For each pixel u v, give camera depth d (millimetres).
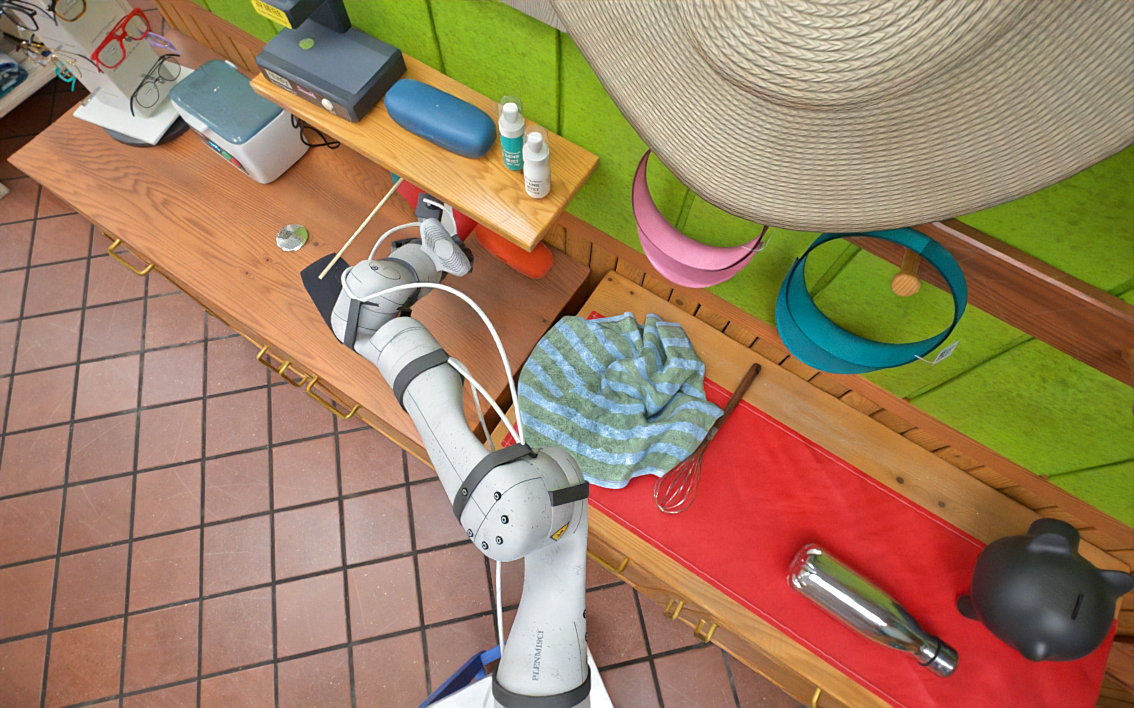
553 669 518
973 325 655
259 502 1741
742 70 276
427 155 783
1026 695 789
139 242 1077
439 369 592
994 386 715
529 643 534
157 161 1145
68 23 943
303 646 1602
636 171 701
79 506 1730
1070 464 752
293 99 815
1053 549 729
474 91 825
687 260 764
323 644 1604
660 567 844
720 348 971
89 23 973
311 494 1752
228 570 1671
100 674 1570
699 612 1071
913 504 881
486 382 986
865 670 797
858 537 862
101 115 1134
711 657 1605
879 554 854
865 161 380
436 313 1032
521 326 1025
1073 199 481
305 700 1554
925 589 837
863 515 874
